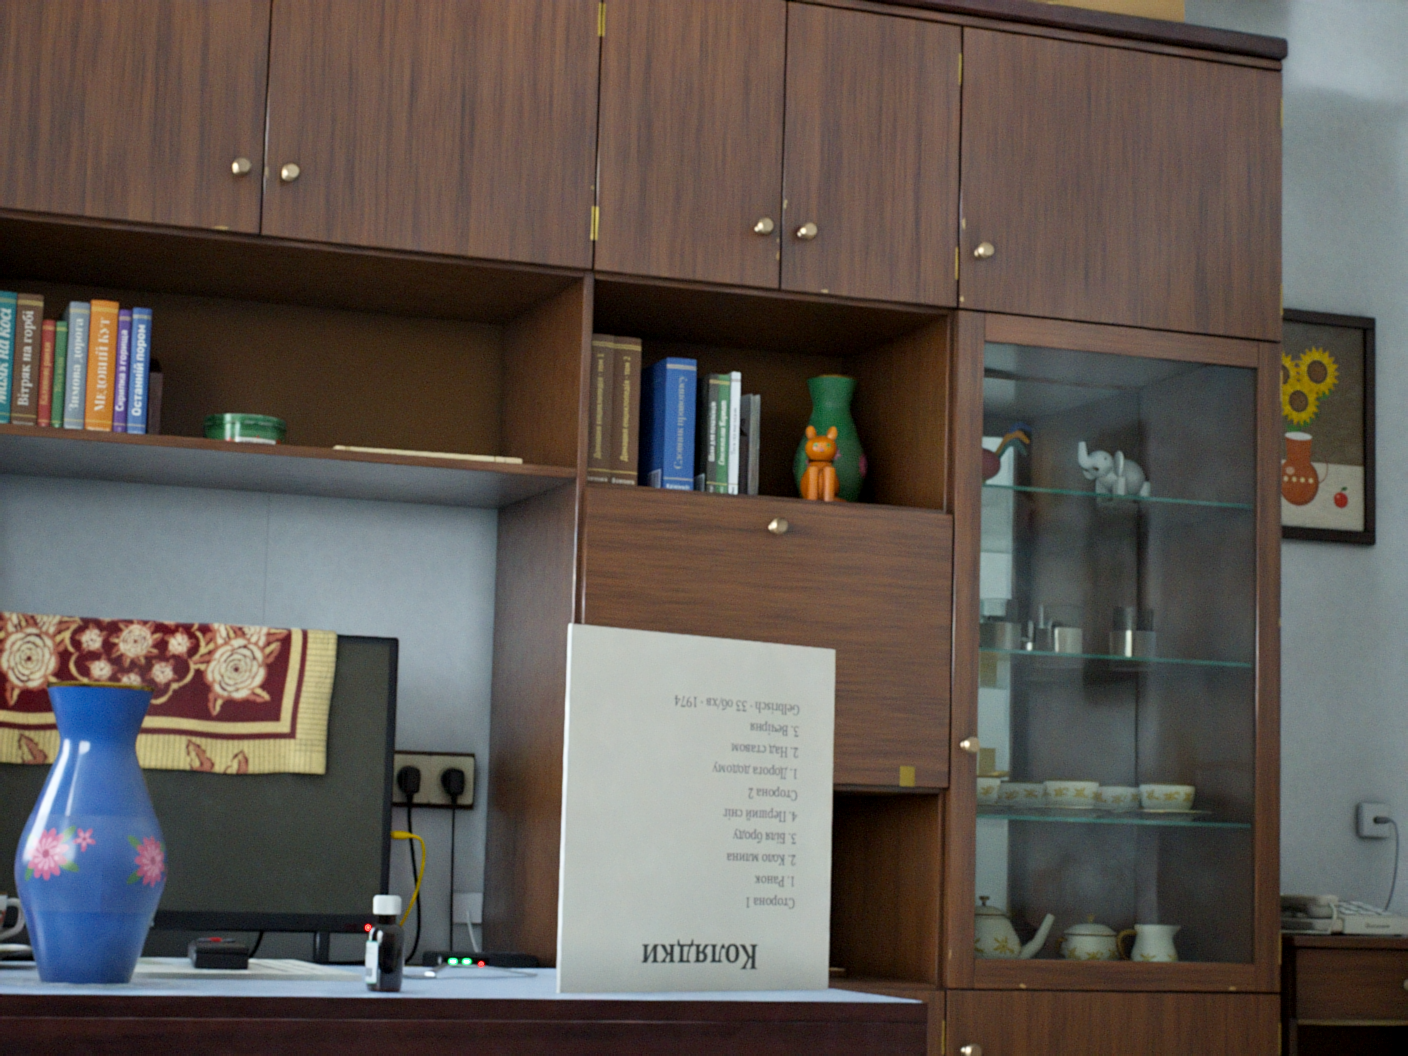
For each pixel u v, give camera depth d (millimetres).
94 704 2226
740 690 2479
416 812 4363
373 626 4370
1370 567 5030
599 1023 2248
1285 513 4968
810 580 4152
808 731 2530
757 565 4125
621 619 4041
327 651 4028
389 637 4072
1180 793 4459
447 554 4424
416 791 4305
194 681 3957
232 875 3952
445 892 4366
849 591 4173
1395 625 5036
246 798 3970
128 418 3963
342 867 4008
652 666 2413
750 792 2478
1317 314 5024
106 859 2194
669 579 4073
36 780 3870
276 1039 2155
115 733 2236
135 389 3967
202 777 3951
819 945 2520
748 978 2461
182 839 3932
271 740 3985
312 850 3996
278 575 4325
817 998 2358
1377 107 5138
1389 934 4785
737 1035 2288
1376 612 5024
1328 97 5103
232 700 3973
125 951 2216
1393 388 5087
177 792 3937
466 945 4369
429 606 4405
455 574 4425
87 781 2217
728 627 4098
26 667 3878
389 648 4066
